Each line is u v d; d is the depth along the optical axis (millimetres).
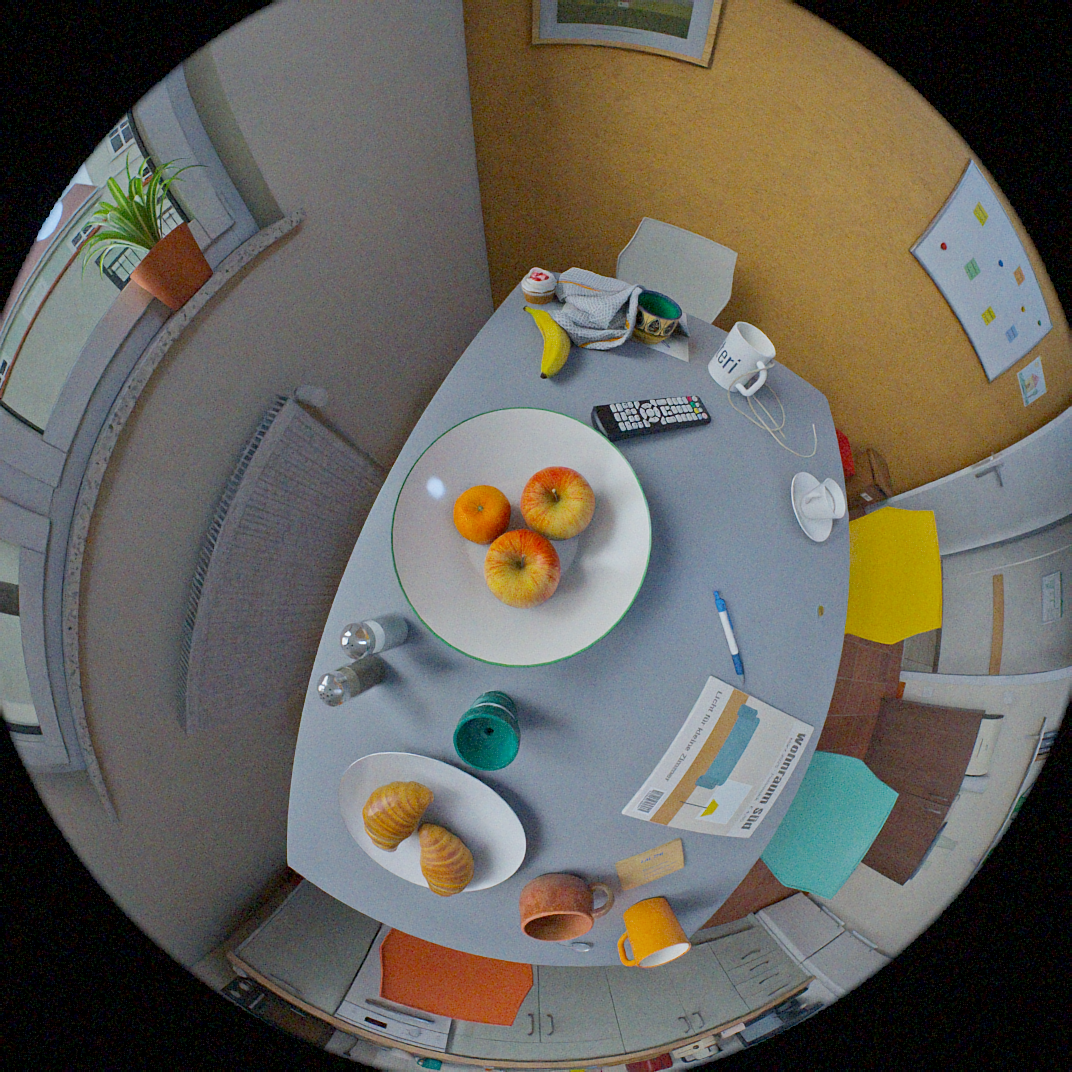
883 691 727
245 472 368
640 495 245
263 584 464
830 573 277
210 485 337
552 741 231
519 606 213
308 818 169
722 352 324
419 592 224
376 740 222
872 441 815
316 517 613
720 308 646
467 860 153
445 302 893
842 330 542
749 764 203
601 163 463
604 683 249
